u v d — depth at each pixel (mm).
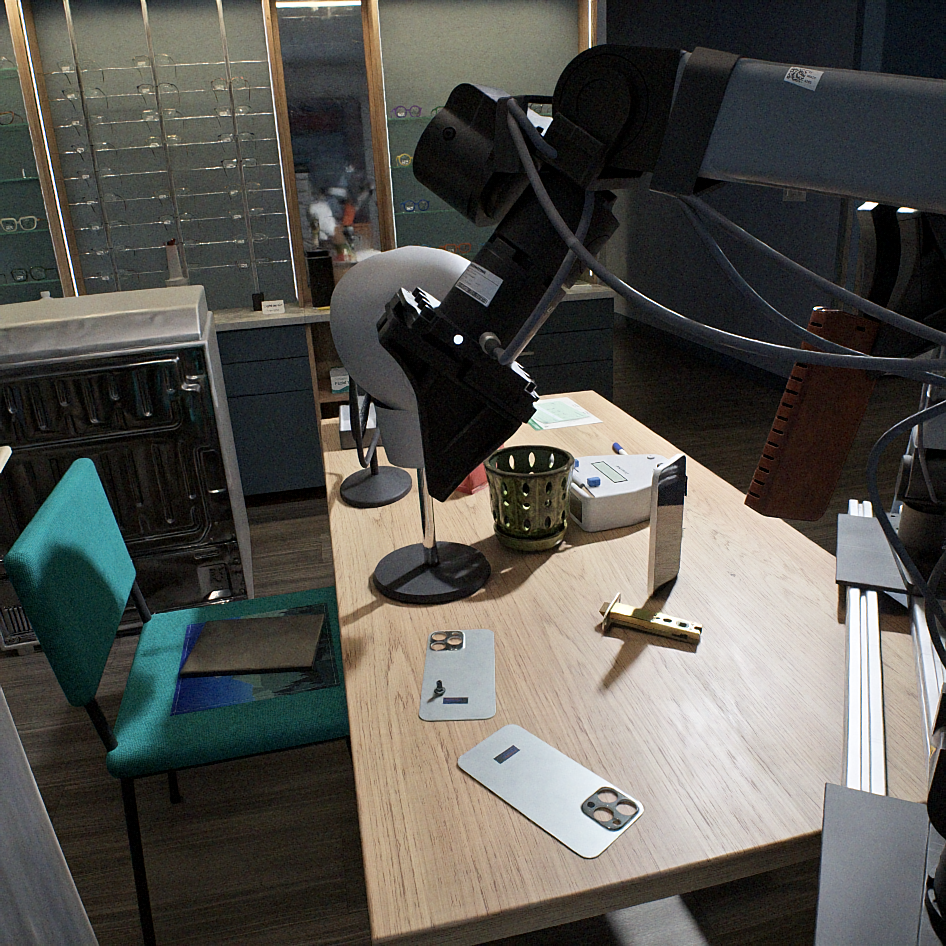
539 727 701
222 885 1421
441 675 782
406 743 689
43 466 2027
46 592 1003
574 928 1305
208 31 2805
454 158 429
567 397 1751
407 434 872
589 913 539
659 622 825
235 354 2889
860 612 798
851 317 516
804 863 1400
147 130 2878
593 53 365
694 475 1268
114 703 1969
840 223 3729
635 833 578
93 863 1475
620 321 6674
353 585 972
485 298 426
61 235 2784
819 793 603
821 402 531
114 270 2910
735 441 3669
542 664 793
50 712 1940
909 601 845
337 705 1189
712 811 594
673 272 5579
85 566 1170
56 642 1019
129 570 1389
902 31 4404
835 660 769
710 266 5045
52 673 2106
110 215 2954
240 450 3023
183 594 2278
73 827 1566
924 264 498
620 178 414
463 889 539
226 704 1201
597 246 429
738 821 583
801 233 4047
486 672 783
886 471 3214
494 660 803
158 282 3082
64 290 2853
